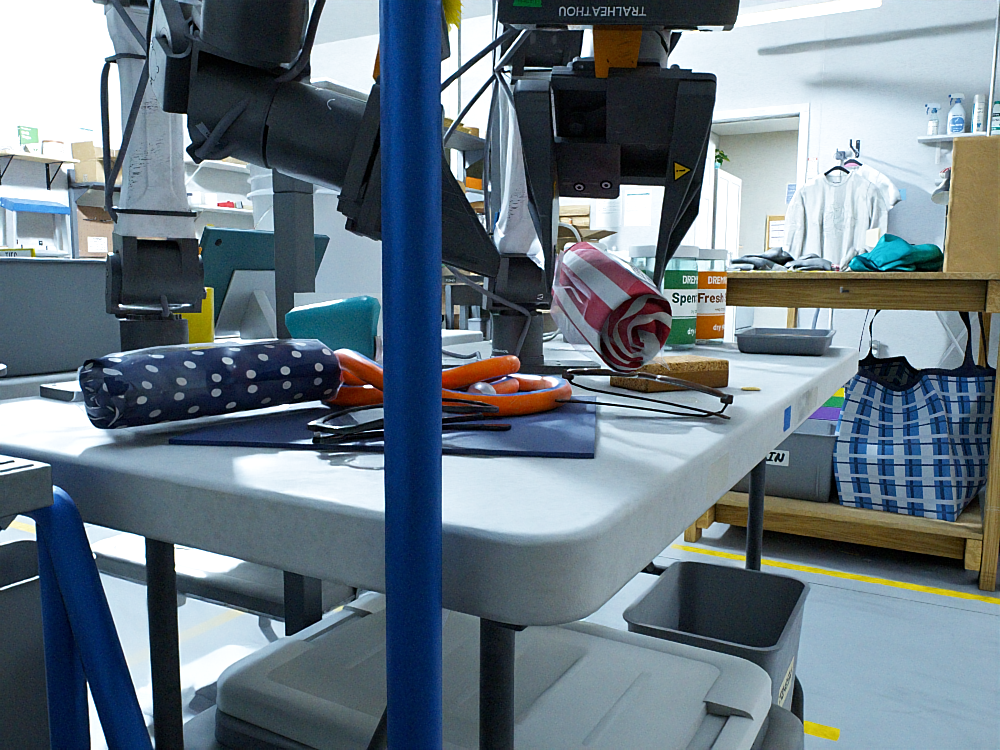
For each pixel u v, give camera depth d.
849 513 2.447
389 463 0.331
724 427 0.616
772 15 5.069
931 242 5.402
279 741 0.873
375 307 0.831
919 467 2.420
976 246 2.188
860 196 4.751
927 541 2.404
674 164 0.469
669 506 0.460
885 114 5.451
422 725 0.342
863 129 5.524
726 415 0.632
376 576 0.393
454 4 1.204
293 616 1.173
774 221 8.703
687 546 2.624
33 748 1.311
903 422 2.499
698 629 1.376
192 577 1.429
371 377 0.625
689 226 0.520
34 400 0.723
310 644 1.024
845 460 2.513
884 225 4.721
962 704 1.652
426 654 0.339
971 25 5.163
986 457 2.531
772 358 1.177
